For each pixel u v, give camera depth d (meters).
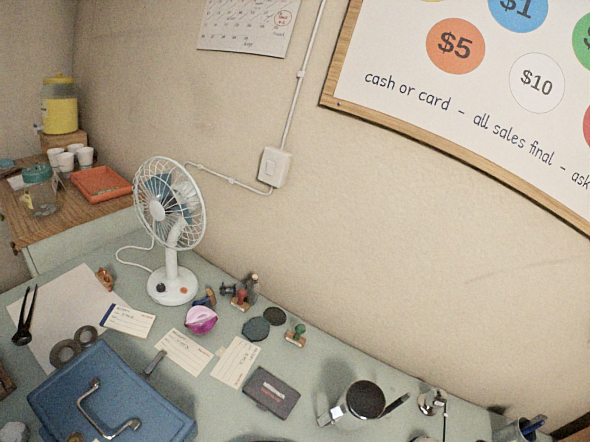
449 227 0.425
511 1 0.218
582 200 0.272
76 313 0.457
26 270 1.048
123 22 0.595
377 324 0.584
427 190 0.422
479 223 0.394
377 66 0.370
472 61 0.293
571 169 0.269
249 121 0.538
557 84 0.236
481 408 0.500
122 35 0.619
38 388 0.241
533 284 0.370
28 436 0.217
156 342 0.485
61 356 0.361
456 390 0.541
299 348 0.588
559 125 0.258
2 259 0.885
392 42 0.340
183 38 0.524
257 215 0.628
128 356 0.432
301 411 0.446
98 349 0.346
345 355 0.600
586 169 0.253
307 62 0.428
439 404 0.460
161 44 0.562
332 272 0.588
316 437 0.401
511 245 0.374
